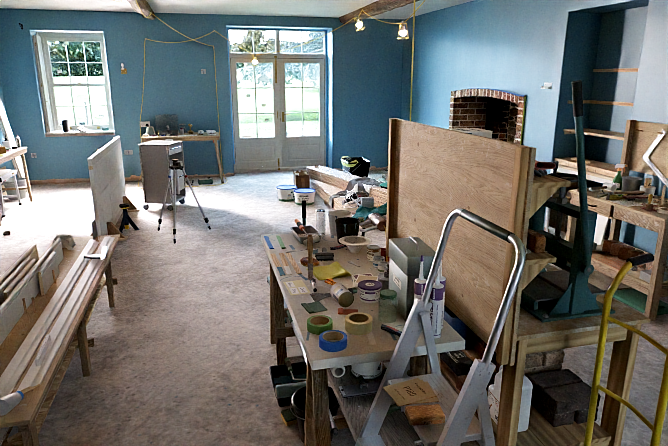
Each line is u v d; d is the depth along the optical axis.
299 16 8.891
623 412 2.209
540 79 5.754
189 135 8.436
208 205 7.240
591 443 2.231
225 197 7.715
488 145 2.015
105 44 8.294
